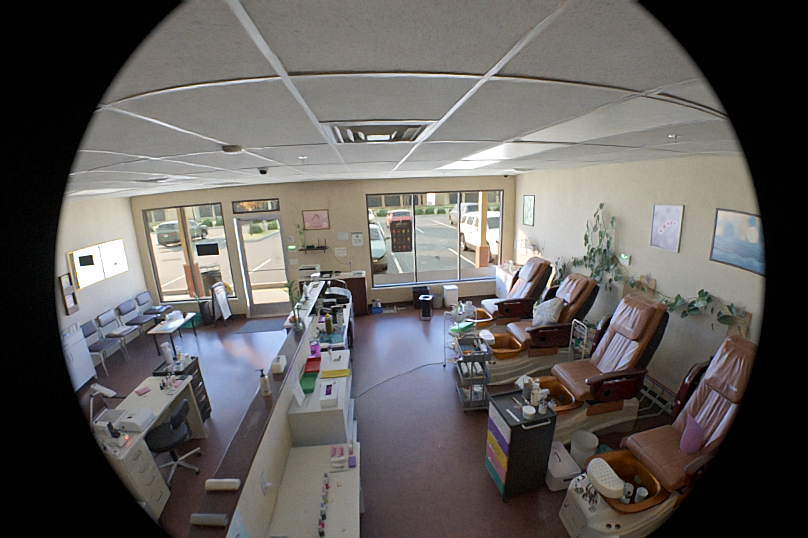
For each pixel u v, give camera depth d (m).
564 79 0.923
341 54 0.730
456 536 2.040
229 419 3.323
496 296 7.074
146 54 0.545
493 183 6.431
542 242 5.635
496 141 2.142
